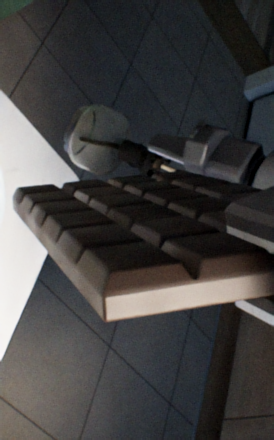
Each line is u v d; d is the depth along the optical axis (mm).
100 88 2258
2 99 772
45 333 1775
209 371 2344
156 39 2655
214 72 3014
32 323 1746
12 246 728
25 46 1996
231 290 155
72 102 2115
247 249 159
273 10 3846
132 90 2419
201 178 296
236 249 160
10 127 771
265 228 163
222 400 2224
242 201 176
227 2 3336
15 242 733
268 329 2228
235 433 2024
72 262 177
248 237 171
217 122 2915
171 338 2236
